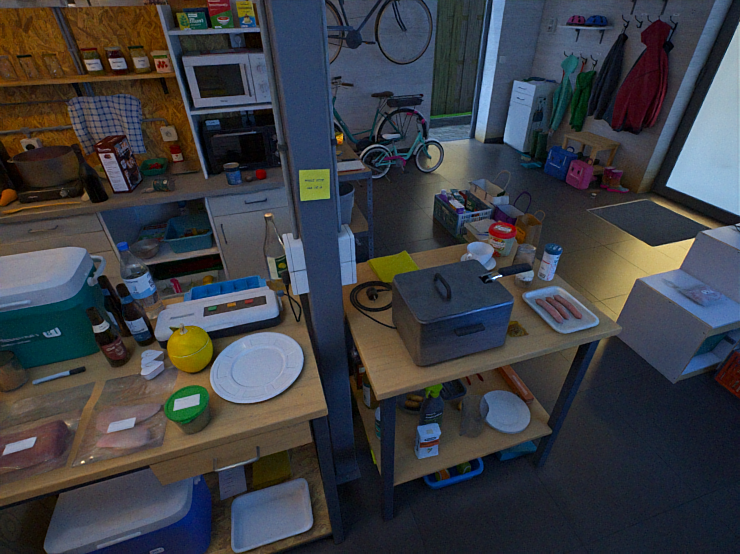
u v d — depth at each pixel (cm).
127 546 121.4
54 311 108.0
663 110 381.1
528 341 121.8
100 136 242.2
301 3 75.4
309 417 103.1
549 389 214.5
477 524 160.1
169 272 292.5
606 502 166.1
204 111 221.8
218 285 145.0
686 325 202.8
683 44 353.5
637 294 227.2
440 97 693.8
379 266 157.0
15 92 224.6
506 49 516.5
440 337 107.2
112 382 111.8
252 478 163.6
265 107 230.1
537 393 212.5
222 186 231.6
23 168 212.1
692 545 152.7
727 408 202.7
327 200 100.0
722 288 212.7
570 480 174.0
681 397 208.7
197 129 237.2
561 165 452.2
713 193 370.9
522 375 222.9
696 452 183.5
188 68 209.7
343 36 451.2
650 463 179.6
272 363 115.4
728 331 202.6
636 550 151.6
